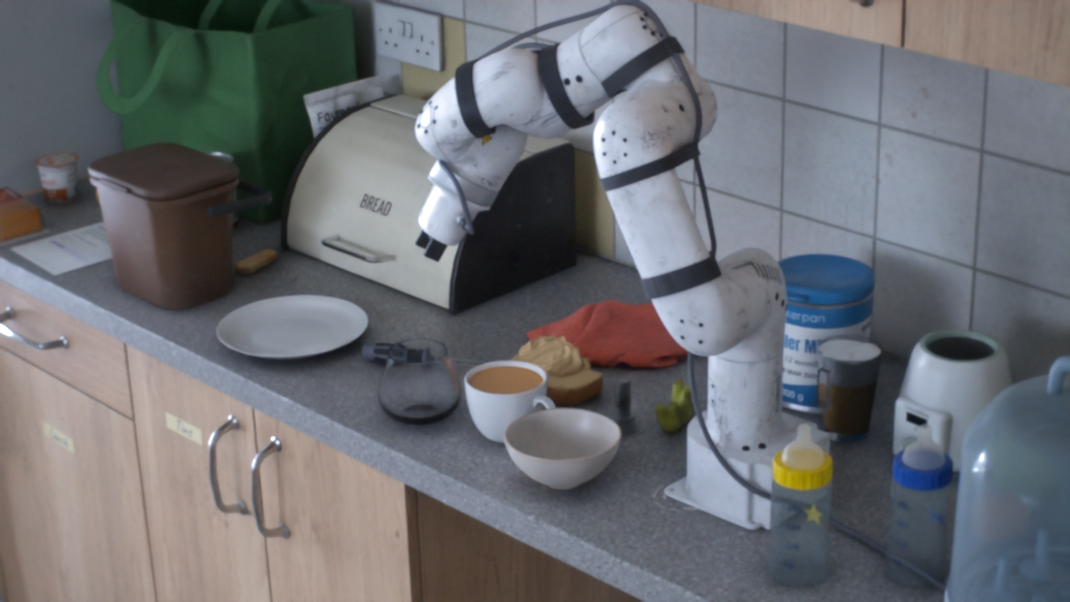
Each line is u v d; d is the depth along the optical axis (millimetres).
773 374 2058
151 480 2771
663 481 2171
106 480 2875
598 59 2002
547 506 2125
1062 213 2209
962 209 2313
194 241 2623
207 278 2662
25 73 3095
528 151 2680
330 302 2624
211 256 2654
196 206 2606
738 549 2029
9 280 2851
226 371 2473
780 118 2480
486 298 2653
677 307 1941
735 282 1972
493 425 2240
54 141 3169
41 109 3135
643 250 1939
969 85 2252
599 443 2190
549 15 2732
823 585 1957
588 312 2560
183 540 2754
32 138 3138
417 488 2241
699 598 1944
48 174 3042
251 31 3178
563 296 2668
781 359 2066
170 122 3063
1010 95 2214
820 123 2434
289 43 2900
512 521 2129
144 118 3106
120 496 2857
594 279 2722
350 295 2690
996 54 1837
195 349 2533
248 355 2512
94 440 2865
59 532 3051
